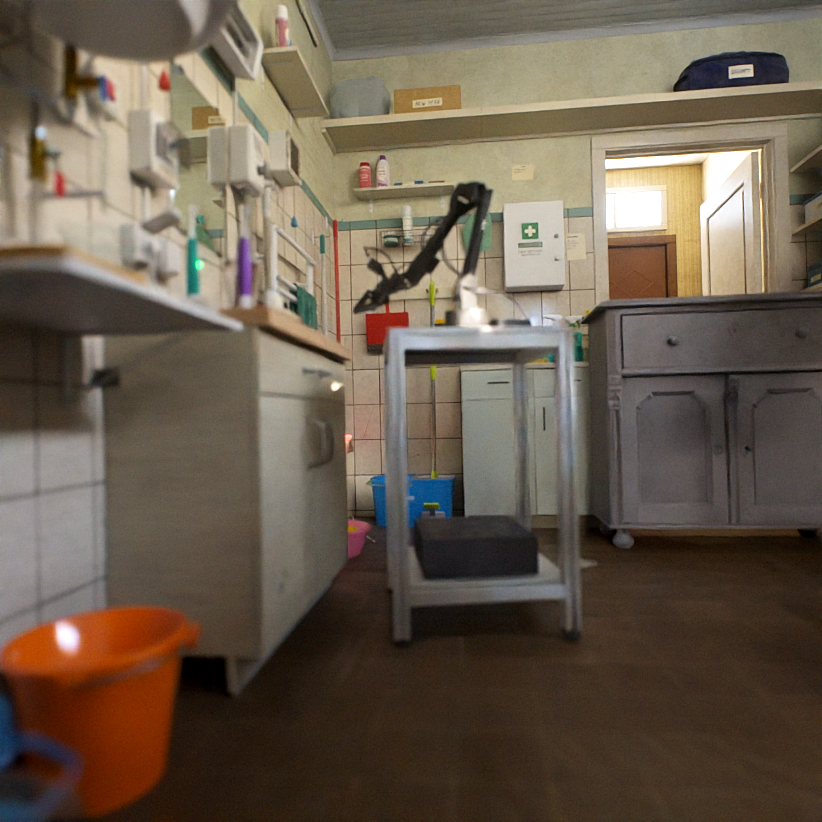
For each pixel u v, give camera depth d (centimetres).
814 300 230.4
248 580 120.6
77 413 116.6
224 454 121.4
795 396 237.1
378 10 302.1
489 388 289.8
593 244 321.7
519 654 138.1
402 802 86.0
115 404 124.1
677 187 501.7
